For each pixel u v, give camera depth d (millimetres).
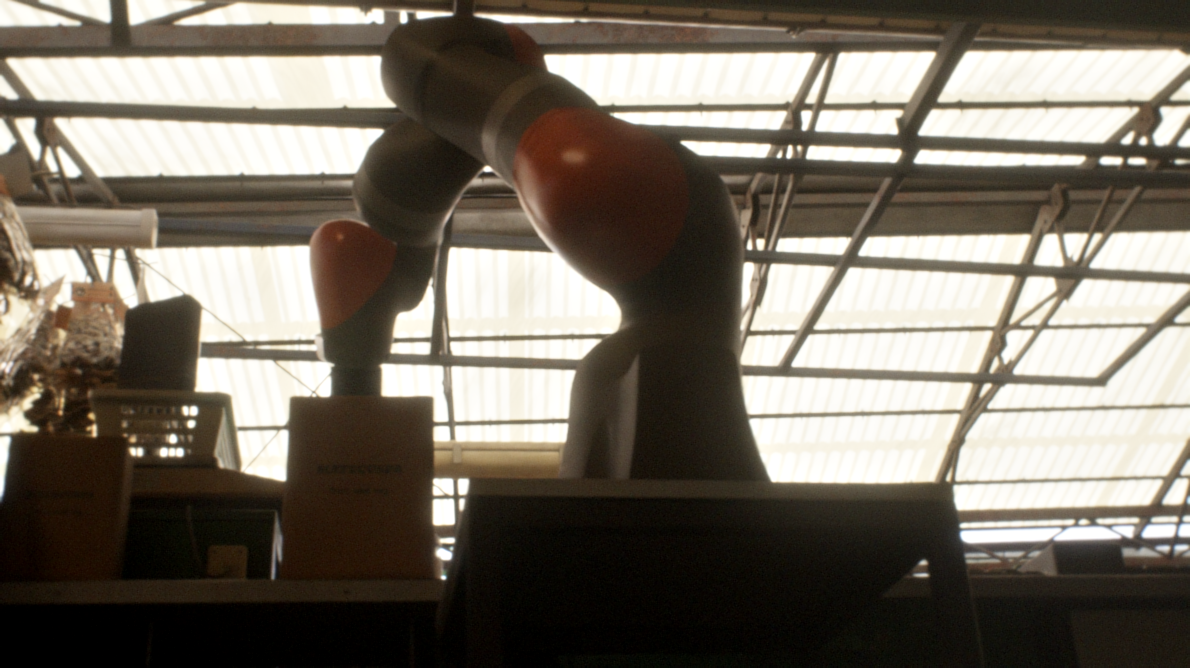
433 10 3043
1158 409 7274
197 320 2272
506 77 1644
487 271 6247
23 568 1571
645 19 3019
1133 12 2602
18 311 6259
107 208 5646
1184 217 6201
